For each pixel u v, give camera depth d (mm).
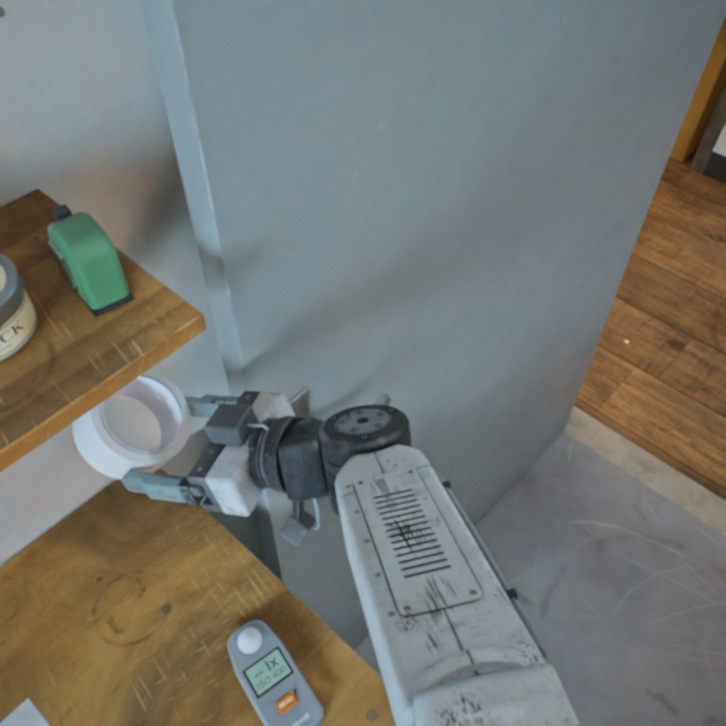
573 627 1816
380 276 900
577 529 1980
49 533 989
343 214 774
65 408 549
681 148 2978
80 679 873
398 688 364
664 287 2559
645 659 1772
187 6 513
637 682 1739
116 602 929
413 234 903
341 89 668
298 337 841
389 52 689
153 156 800
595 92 1057
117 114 741
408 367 1110
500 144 939
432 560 445
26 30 637
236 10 543
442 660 363
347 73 663
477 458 1657
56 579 949
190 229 899
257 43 572
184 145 604
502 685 340
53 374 568
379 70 692
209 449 667
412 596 418
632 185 1395
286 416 663
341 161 724
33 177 710
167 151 811
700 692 1729
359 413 632
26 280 633
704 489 2059
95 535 987
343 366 958
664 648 1788
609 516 2005
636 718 1692
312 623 911
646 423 2199
